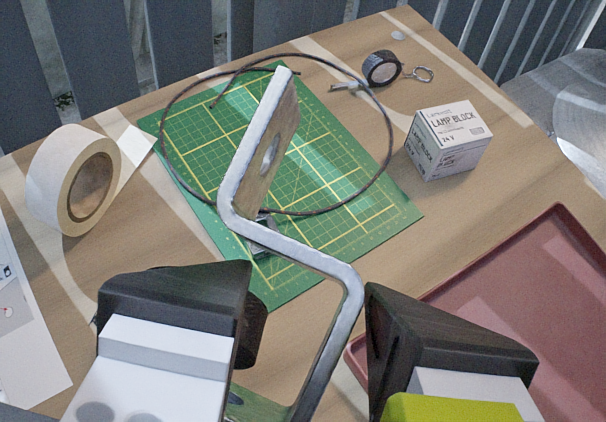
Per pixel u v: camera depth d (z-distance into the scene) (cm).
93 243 43.6
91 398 7.4
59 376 37.1
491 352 9.5
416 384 9.1
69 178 37.9
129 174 47.6
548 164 53.4
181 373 8.5
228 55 77.9
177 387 8.2
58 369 37.4
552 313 43.3
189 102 52.9
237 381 38.6
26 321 39.1
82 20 57.1
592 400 39.0
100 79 65.7
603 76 93.7
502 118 56.4
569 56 95.5
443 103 56.7
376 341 12.9
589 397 39.2
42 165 37.6
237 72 55.2
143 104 52.7
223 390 8.3
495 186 51.0
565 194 51.4
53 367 37.4
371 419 11.5
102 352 8.4
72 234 41.3
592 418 38.1
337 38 61.0
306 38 60.5
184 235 44.9
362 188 48.5
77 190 44.3
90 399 7.4
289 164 49.7
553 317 43.1
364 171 50.0
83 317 40.0
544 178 52.3
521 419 7.3
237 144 50.4
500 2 107.8
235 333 9.3
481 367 9.4
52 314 39.8
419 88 57.6
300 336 41.0
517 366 9.4
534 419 8.2
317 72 57.4
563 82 90.5
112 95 69.1
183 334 9.0
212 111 52.5
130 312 9.1
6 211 44.4
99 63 63.6
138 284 9.7
